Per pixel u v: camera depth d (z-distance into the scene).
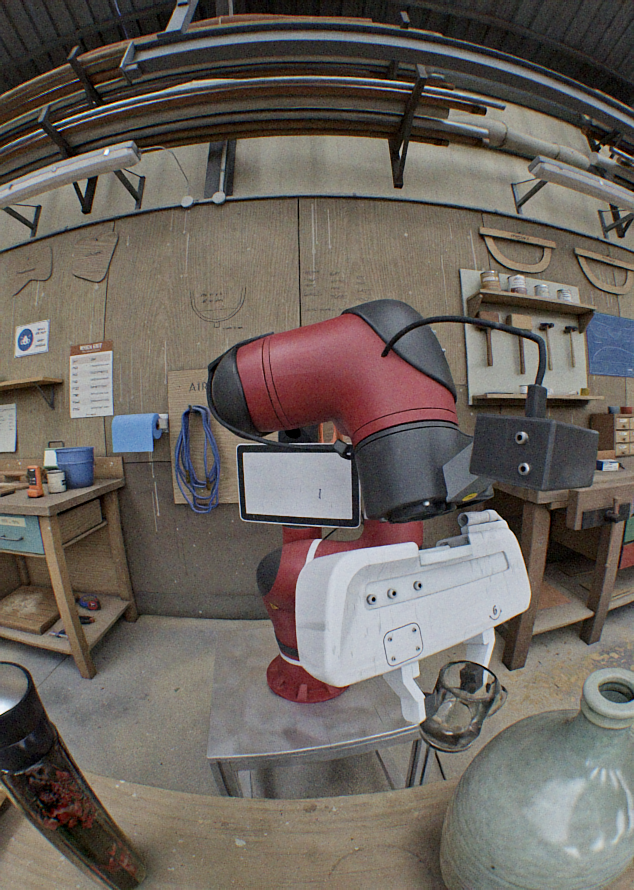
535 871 0.088
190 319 1.751
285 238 1.748
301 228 1.748
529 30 1.445
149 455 1.788
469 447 0.199
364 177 1.963
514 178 2.010
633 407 1.949
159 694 1.208
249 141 1.891
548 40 1.442
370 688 0.688
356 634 0.173
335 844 0.213
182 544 1.832
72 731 0.880
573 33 1.313
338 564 0.179
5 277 1.636
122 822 0.204
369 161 1.955
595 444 0.162
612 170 1.498
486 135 1.524
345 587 0.174
